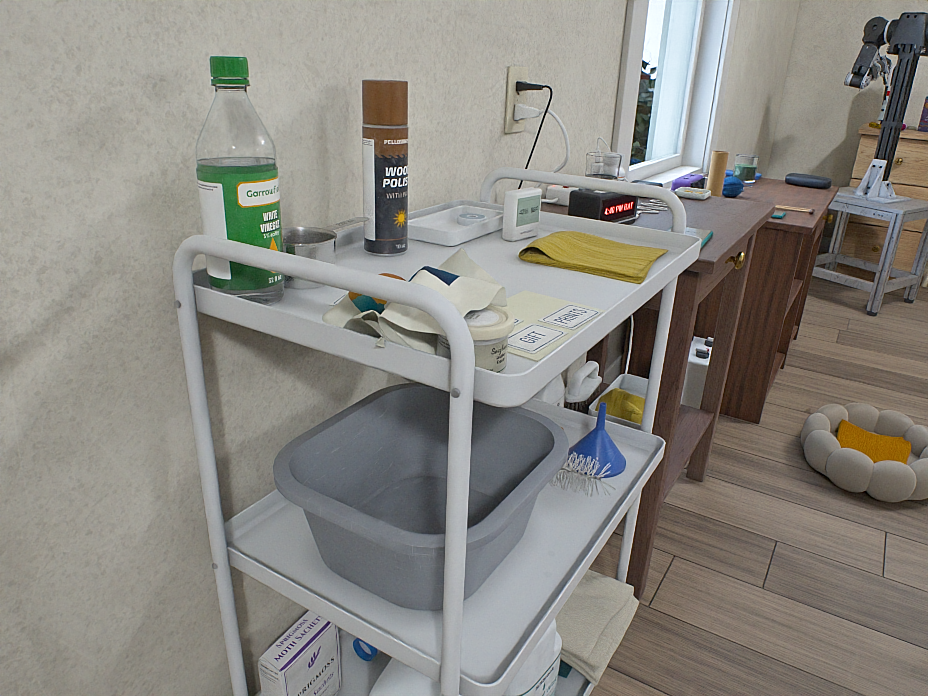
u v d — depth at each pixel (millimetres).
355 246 914
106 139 608
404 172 847
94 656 730
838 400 2170
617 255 901
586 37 1425
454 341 488
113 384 675
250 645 956
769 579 1389
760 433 1954
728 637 1242
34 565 645
